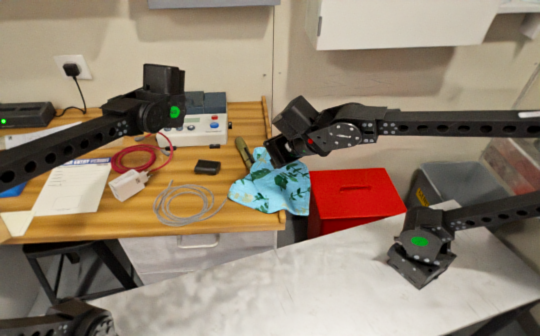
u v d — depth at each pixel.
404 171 1.532
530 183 0.784
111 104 0.537
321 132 0.589
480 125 0.500
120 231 0.778
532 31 1.021
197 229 0.785
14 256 1.331
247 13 0.995
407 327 0.694
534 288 0.754
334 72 1.150
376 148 1.419
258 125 1.094
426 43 0.905
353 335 0.683
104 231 0.778
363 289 0.758
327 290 0.757
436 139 1.401
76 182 0.901
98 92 1.155
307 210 0.872
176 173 0.925
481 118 0.499
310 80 1.167
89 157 0.982
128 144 1.027
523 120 0.472
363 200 1.274
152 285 0.772
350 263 0.808
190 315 0.718
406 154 1.454
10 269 1.304
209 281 0.777
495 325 0.904
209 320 0.710
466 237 0.860
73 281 1.503
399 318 0.708
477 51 1.123
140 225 0.790
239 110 1.164
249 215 0.809
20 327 0.424
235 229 0.794
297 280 0.776
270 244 0.909
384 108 0.567
